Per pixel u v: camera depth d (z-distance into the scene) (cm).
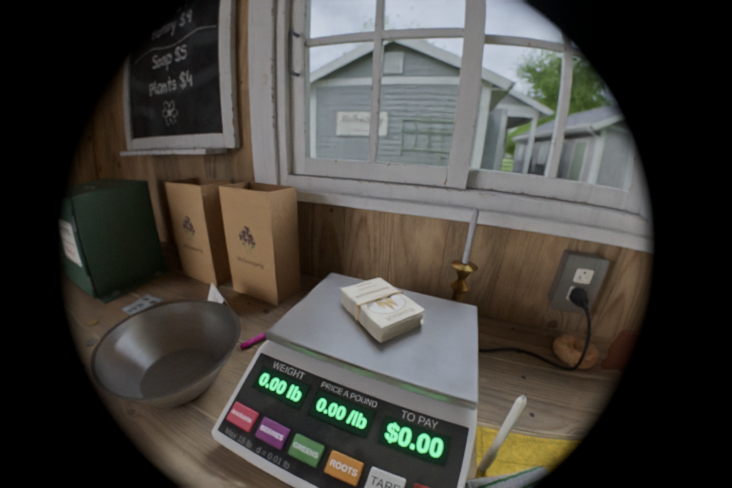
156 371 40.0
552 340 51.8
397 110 533.5
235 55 60.3
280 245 57.6
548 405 37.0
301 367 33.9
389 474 24.3
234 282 65.6
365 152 586.5
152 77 70.6
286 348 36.7
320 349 34.0
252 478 27.1
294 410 30.3
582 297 45.0
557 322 54.9
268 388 32.4
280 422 29.5
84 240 51.9
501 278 56.5
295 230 61.6
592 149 718.9
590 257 44.9
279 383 32.7
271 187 61.6
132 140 81.7
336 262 70.6
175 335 45.6
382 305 39.3
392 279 66.3
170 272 73.2
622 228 44.0
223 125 66.0
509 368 45.0
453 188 56.3
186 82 66.7
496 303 58.8
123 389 32.3
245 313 57.7
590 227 44.5
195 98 67.4
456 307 44.2
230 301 61.7
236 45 59.3
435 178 56.3
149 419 31.9
